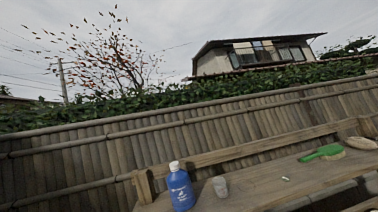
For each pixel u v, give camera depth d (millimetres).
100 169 553
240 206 287
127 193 549
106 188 545
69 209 512
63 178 527
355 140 436
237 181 381
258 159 668
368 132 524
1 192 490
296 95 787
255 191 326
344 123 532
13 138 515
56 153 538
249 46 4816
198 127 652
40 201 489
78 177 533
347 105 834
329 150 415
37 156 526
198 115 672
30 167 517
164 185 577
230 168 640
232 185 366
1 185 495
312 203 636
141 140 599
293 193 298
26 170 511
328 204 647
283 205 605
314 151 483
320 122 771
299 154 481
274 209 593
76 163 541
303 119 757
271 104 729
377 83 909
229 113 676
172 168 322
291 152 703
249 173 412
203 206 306
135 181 355
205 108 679
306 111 771
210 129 664
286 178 353
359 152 421
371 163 355
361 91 877
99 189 536
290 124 736
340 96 836
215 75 2731
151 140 605
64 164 538
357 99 857
